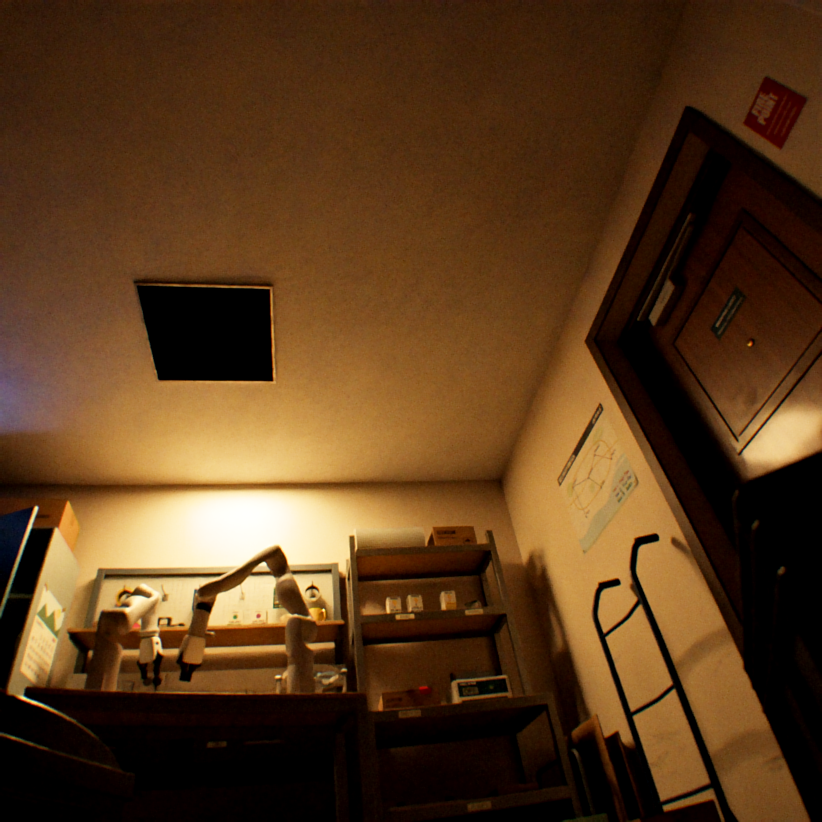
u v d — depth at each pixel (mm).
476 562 3166
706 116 1770
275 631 2655
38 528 2589
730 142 1650
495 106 2032
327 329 2690
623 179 2291
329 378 2921
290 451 3300
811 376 1599
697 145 1919
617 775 2059
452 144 2119
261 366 2787
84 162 1976
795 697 425
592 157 2218
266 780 2240
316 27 1771
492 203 2320
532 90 2002
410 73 1914
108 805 798
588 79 1991
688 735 1808
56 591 2588
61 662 2564
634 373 2420
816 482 348
